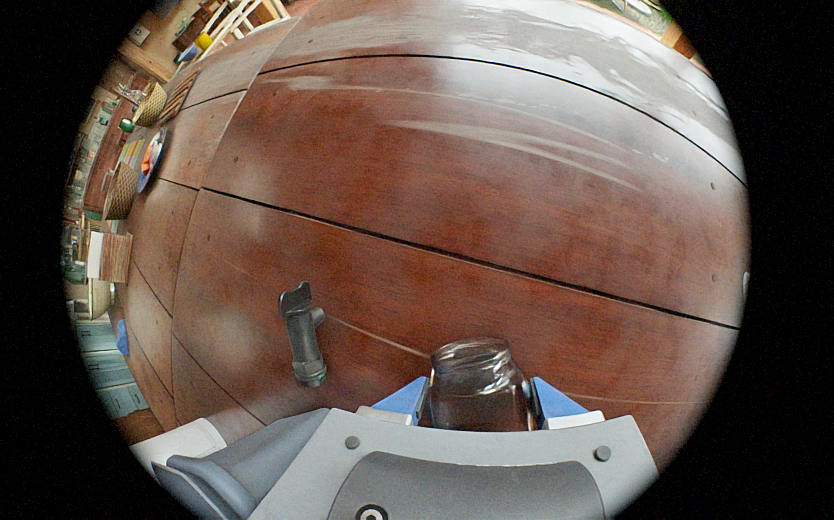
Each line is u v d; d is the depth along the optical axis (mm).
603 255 145
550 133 169
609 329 133
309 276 192
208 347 208
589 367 131
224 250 222
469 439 62
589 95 166
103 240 261
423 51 213
